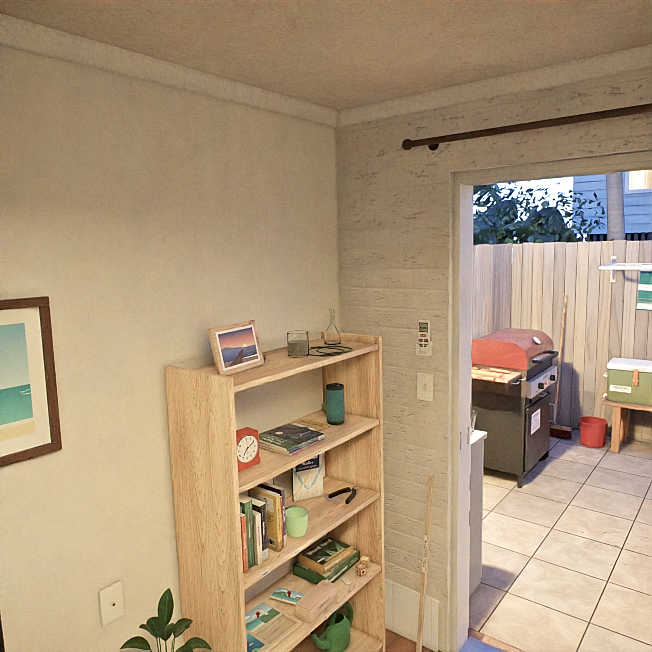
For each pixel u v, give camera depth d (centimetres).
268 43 156.3
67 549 160.0
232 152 199.2
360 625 251.4
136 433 175.6
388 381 246.0
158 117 174.2
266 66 176.3
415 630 253.2
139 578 180.1
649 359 481.4
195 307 190.7
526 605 277.7
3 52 138.1
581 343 514.3
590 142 183.8
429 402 234.4
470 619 268.5
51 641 158.1
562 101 187.4
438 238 222.1
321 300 245.8
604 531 345.6
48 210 149.3
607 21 147.1
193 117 184.7
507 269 536.9
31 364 147.3
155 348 179.0
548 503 384.1
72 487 160.0
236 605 172.7
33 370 147.8
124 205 167.0
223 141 195.6
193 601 187.2
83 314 159.1
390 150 230.4
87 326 160.3
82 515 163.0
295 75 186.4
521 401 399.5
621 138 178.1
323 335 243.0
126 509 174.6
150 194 173.8
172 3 129.2
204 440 172.0
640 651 244.8
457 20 143.7
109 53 155.5
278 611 209.8
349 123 239.8
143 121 170.1
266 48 160.3
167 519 187.4
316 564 228.4
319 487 231.9
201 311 192.9
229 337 180.0
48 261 150.2
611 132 179.6
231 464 165.4
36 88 144.8
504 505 382.9
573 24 148.5
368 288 246.3
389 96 216.4
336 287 253.9
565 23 147.7
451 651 247.1
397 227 233.3
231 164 199.2
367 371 230.7
